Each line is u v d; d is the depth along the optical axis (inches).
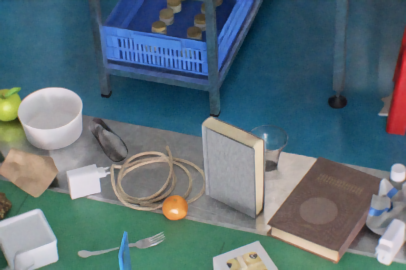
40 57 167.44
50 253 93.83
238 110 155.43
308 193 97.63
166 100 157.96
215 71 148.77
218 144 94.58
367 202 96.28
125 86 160.90
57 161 104.92
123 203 100.11
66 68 164.97
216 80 149.93
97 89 160.74
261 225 97.14
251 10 164.32
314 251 94.07
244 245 95.34
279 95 157.44
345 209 95.78
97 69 164.34
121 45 158.51
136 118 155.32
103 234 97.24
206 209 99.02
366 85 158.13
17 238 93.85
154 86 160.52
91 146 106.28
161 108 156.67
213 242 95.81
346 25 145.68
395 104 146.98
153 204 99.47
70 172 99.32
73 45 169.27
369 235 95.45
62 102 109.57
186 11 164.06
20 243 93.39
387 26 168.75
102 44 152.70
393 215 95.61
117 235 97.06
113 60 156.82
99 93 160.01
